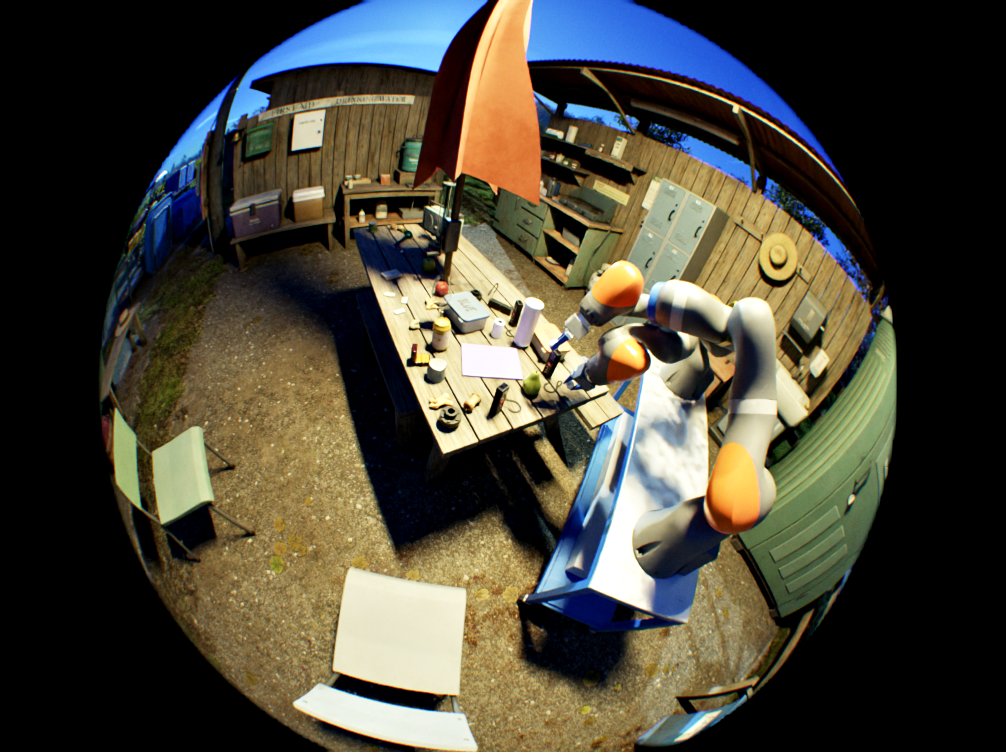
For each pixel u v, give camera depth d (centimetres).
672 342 78.9
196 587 66.1
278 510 118.7
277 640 73.8
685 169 211.8
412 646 68.0
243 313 202.0
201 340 169.9
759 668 67.5
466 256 175.9
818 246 121.1
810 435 152.8
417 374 102.8
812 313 137.8
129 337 113.6
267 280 239.5
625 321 292.3
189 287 207.5
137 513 59.3
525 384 104.9
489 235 412.3
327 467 143.0
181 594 53.0
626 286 74.6
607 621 100.1
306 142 207.3
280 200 234.7
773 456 226.0
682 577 72.4
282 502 122.3
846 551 52.8
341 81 221.5
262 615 79.4
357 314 231.1
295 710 43.5
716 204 199.8
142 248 258.8
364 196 270.7
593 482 149.2
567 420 204.2
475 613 112.6
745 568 141.8
